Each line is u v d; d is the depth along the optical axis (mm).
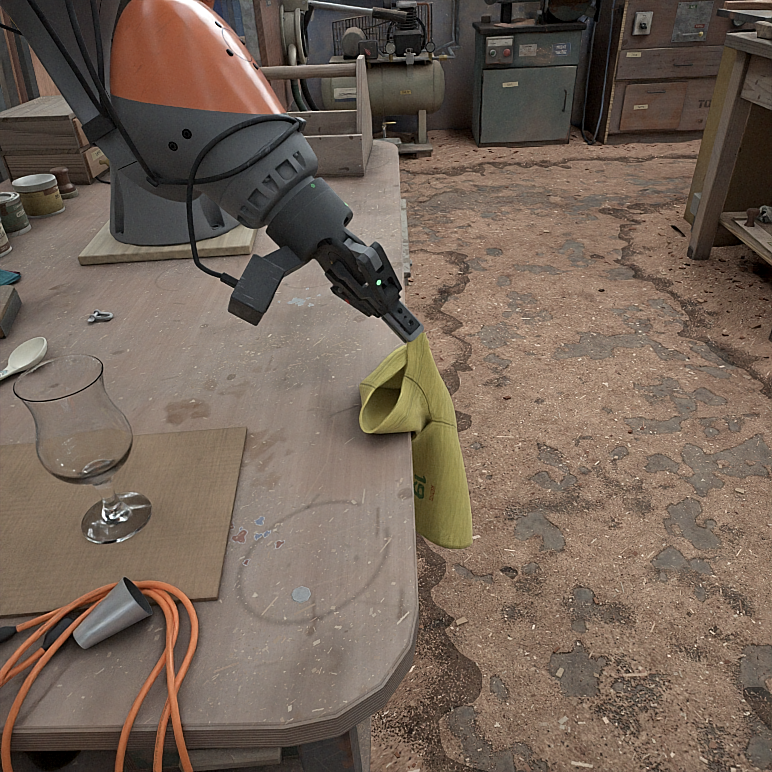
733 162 2445
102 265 1021
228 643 449
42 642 456
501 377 2050
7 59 2226
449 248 2942
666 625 1289
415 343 626
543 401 1934
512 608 1337
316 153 1338
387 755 1097
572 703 1166
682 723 1128
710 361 2075
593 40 4200
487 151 4225
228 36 543
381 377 624
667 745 1098
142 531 535
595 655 1242
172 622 452
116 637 457
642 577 1388
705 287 2483
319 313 853
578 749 1099
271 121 549
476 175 3853
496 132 4232
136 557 512
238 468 596
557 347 2187
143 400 702
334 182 1334
